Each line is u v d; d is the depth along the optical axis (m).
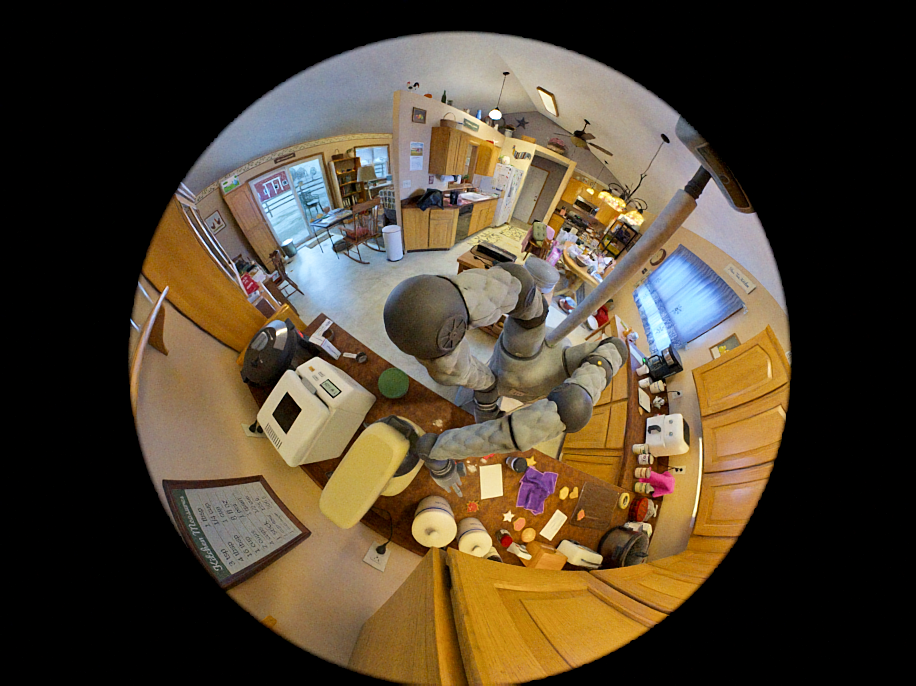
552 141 1.626
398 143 0.940
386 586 0.171
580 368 0.350
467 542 0.375
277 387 0.352
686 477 0.376
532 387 0.572
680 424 0.514
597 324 2.453
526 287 0.245
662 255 1.207
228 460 0.151
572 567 0.376
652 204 1.140
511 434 0.269
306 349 0.598
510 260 1.272
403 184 1.507
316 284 2.053
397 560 0.288
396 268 2.387
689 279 0.728
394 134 0.829
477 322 0.194
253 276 1.074
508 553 0.441
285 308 0.623
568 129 1.180
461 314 0.161
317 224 1.778
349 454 0.296
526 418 0.266
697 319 0.645
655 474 0.546
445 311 0.146
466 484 0.582
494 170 2.339
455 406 0.723
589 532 0.480
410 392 0.719
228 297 0.367
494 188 2.765
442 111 0.774
